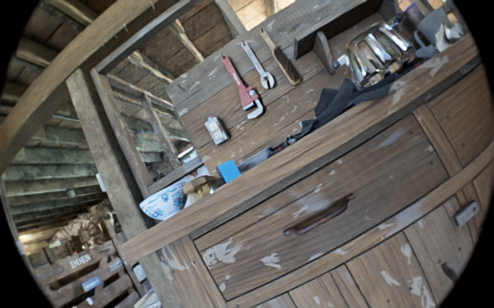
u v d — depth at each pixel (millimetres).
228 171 432
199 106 1044
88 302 1685
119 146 1152
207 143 1030
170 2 1128
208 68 1048
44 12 1053
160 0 1083
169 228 368
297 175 382
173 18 1178
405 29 889
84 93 1136
